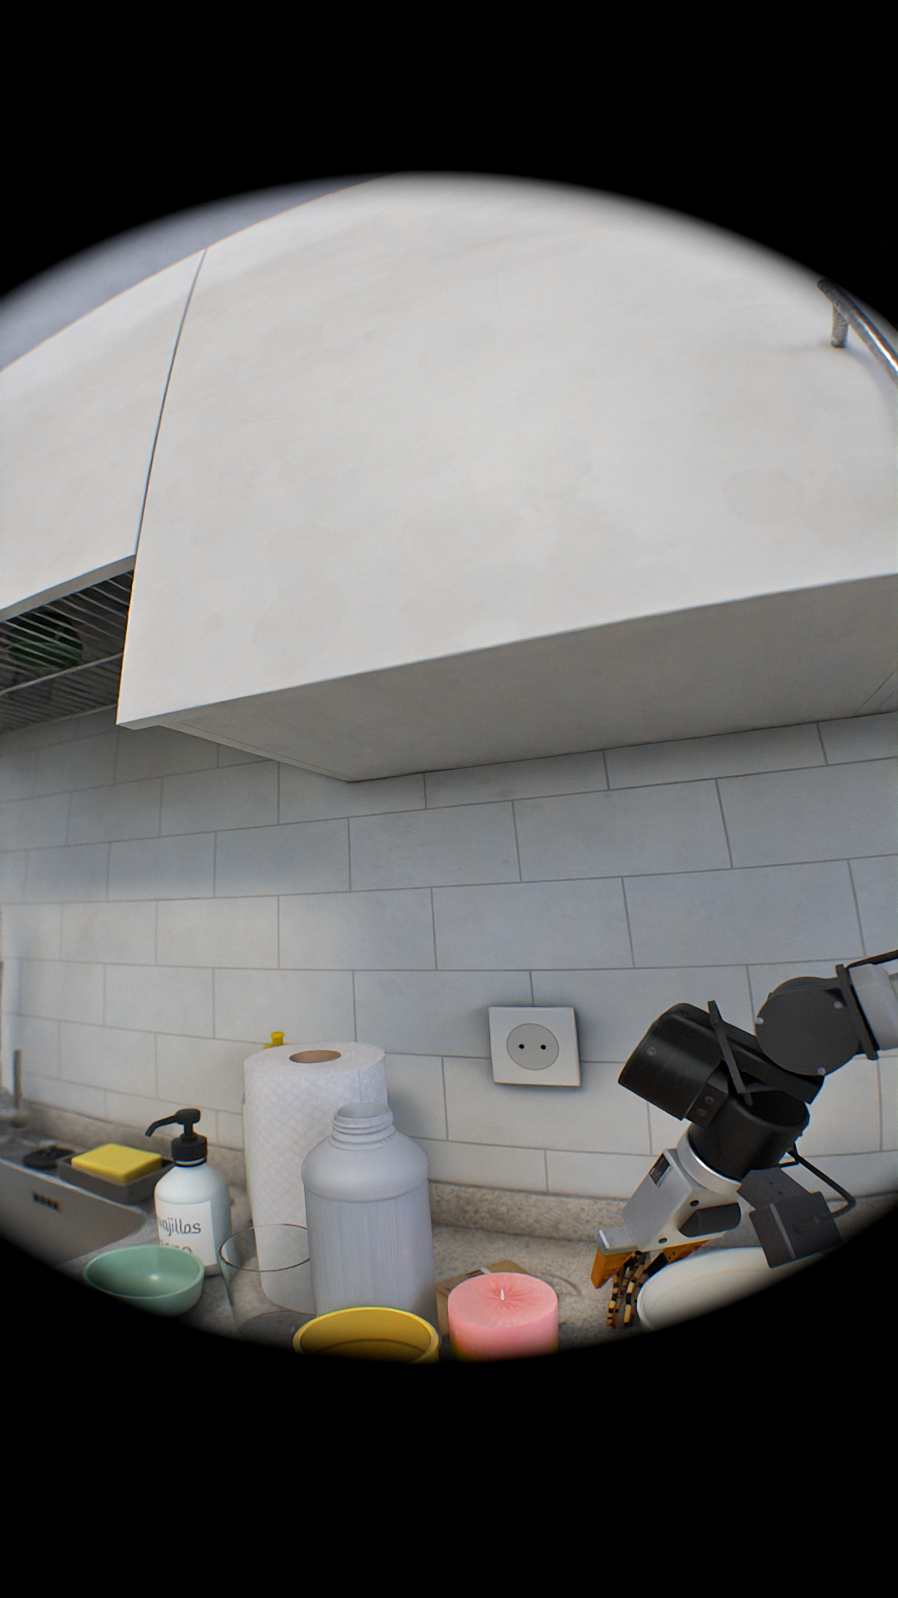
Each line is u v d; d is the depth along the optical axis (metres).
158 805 0.832
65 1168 0.620
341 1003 0.656
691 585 0.284
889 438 0.261
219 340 0.503
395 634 0.344
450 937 0.627
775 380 0.291
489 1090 0.574
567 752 0.620
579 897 0.587
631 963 0.554
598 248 0.361
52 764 0.948
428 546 0.350
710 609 0.284
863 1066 0.458
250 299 0.506
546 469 0.332
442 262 0.417
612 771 0.604
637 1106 0.520
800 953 0.501
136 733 0.884
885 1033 0.287
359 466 0.388
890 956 0.331
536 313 0.365
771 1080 0.320
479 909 0.622
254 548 0.407
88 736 0.927
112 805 0.869
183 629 0.415
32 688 0.806
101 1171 0.609
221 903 0.751
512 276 0.384
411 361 0.397
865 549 0.256
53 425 0.589
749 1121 0.312
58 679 0.997
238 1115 0.671
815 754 0.534
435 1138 0.581
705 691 0.442
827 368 0.280
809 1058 0.303
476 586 0.331
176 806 0.818
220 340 0.503
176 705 0.399
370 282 0.443
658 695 0.446
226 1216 0.478
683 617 0.292
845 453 0.268
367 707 0.442
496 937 0.609
